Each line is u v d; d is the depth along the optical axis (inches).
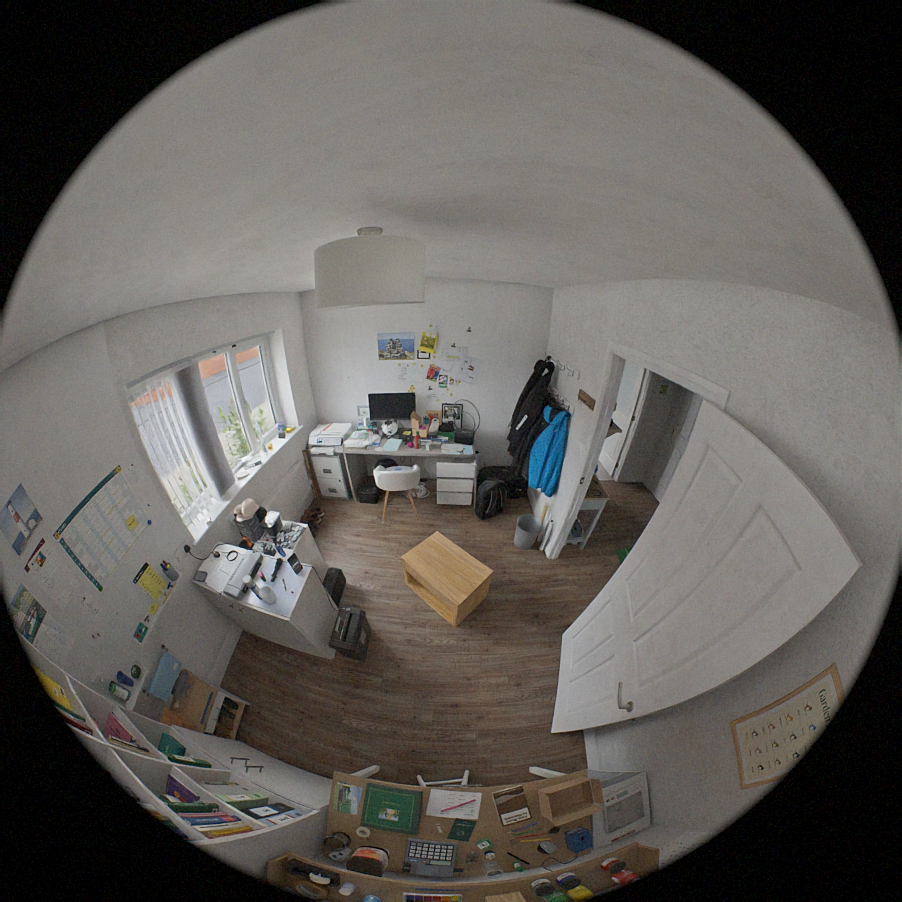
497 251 42.65
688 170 4.75
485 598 81.38
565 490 85.70
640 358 44.09
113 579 19.25
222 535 59.82
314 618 52.92
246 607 42.87
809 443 9.60
